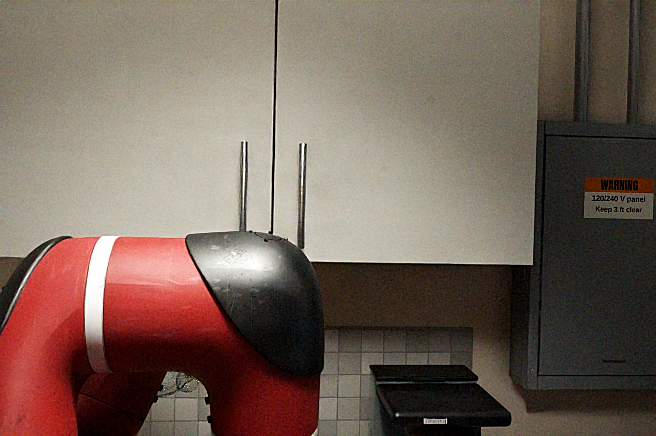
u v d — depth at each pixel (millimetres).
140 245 473
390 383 1190
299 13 1051
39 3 1016
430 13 1068
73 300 439
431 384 1190
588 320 1330
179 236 1043
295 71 1052
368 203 1067
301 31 1051
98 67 1026
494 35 1078
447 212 1078
